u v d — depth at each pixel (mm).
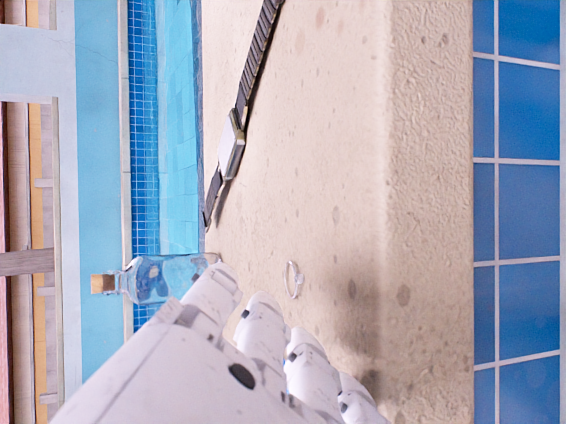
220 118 357
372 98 156
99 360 2752
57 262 2654
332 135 182
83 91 2697
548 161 216
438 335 164
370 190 158
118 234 2783
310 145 202
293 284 223
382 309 157
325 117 188
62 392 2674
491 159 202
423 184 160
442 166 164
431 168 162
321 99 191
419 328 161
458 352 168
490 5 200
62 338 2670
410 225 158
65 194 2668
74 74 2677
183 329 79
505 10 204
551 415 219
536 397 215
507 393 207
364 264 161
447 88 164
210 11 383
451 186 165
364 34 159
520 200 209
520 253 209
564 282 225
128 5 2547
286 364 141
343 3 172
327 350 190
